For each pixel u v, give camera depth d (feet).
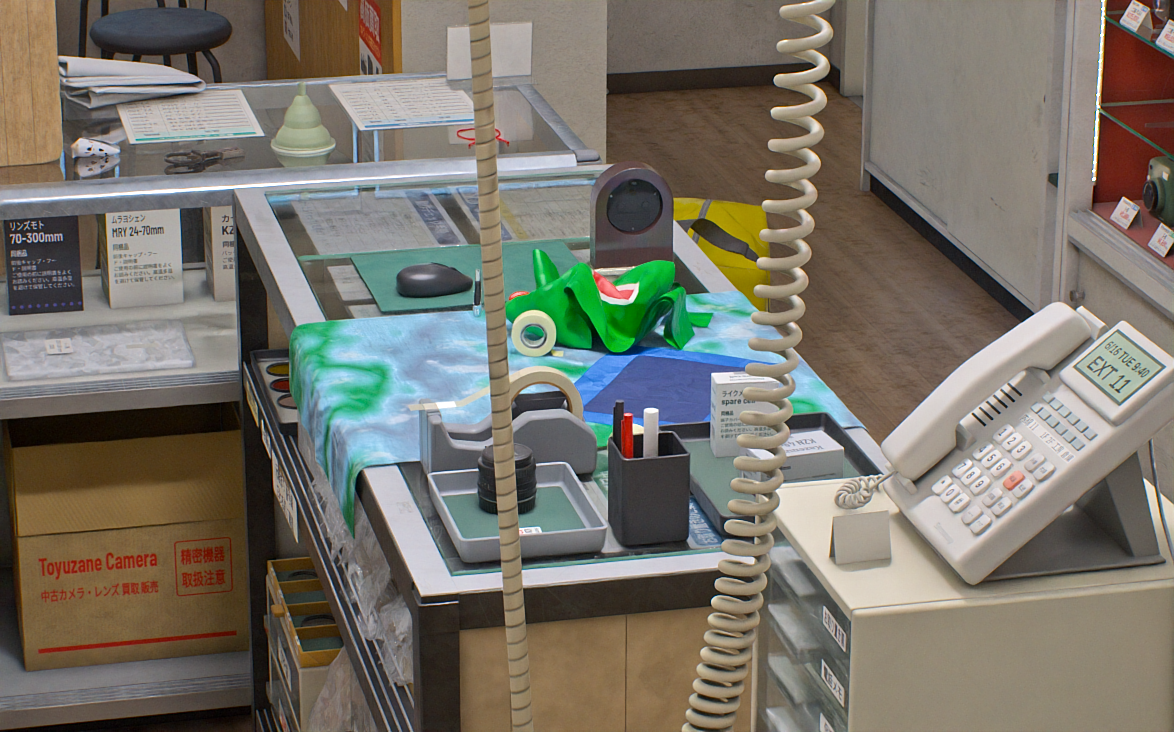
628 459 10.775
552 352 12.790
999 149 22.716
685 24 28.943
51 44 15.413
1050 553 8.561
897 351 22.118
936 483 8.652
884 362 21.894
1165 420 8.328
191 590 16.450
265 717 15.905
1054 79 20.989
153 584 16.389
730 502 7.899
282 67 27.038
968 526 8.409
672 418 12.079
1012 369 8.673
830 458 11.279
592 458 11.488
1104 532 8.704
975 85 23.110
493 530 10.974
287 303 13.477
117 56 27.801
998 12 22.526
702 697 8.067
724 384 11.562
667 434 11.036
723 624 7.935
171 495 16.241
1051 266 21.434
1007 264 22.732
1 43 15.344
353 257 14.029
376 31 21.873
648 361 12.686
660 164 26.725
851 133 27.697
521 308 12.887
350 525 11.756
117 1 27.642
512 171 15.455
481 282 13.687
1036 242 22.126
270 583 15.598
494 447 8.556
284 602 15.184
